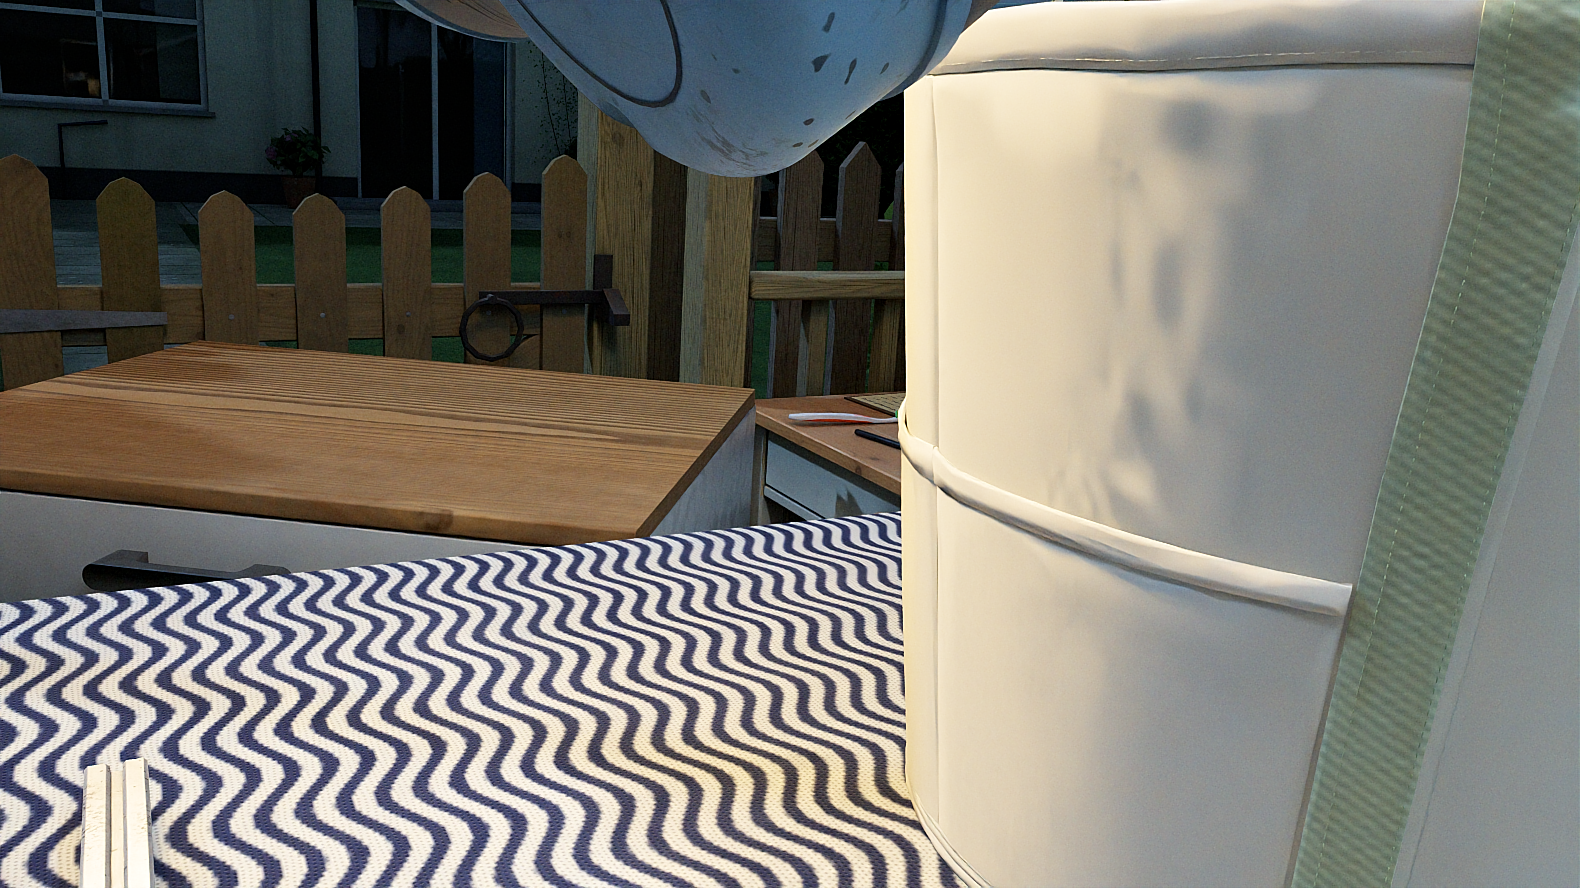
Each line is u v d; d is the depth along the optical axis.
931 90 0.398
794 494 1.747
